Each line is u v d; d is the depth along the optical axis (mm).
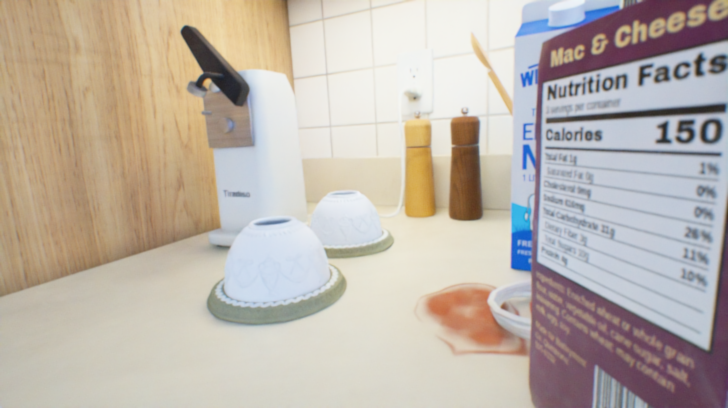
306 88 799
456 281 357
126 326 302
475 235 508
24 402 217
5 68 382
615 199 129
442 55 662
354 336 269
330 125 790
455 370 225
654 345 118
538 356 182
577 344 153
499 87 516
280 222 369
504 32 612
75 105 439
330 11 743
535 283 179
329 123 790
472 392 205
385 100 725
